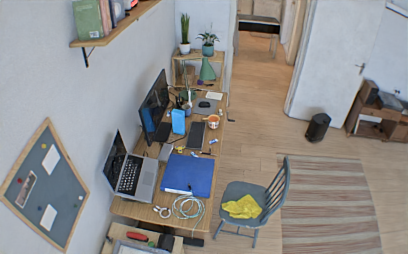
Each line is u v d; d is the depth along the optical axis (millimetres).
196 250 1902
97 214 1311
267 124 3099
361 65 2348
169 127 1935
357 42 2189
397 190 2225
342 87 2641
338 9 2034
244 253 1877
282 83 3851
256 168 2577
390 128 2701
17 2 512
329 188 2344
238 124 3089
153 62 2093
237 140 2882
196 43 2762
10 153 616
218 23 2543
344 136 2951
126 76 1570
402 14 1799
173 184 1501
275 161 2648
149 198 1365
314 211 2150
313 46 2443
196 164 1623
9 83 580
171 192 1511
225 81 3059
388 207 2070
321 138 2874
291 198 2280
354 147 2797
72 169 1016
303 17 3700
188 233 2024
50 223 830
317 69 2616
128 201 1447
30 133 724
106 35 901
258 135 2949
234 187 1882
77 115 1050
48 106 820
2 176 572
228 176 2500
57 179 900
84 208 1157
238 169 2567
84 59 1029
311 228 2013
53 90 839
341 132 3010
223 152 2742
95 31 858
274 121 3145
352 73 2465
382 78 2532
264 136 2937
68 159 977
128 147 1766
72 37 896
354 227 1957
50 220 832
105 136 1376
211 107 2144
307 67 2647
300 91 2899
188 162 1634
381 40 2186
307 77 2735
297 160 2648
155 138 1839
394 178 2368
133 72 1680
